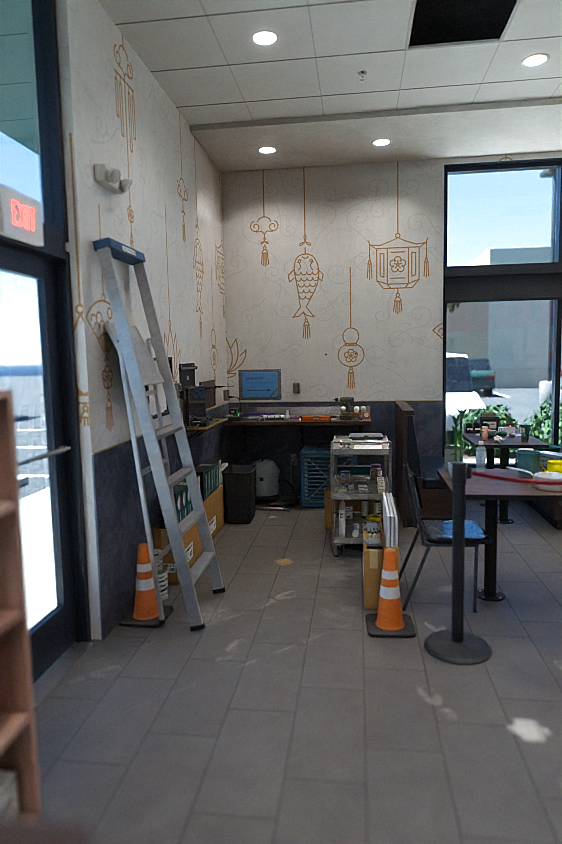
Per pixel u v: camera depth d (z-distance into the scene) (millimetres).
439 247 6135
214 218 6042
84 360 3165
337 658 3067
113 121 3541
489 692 2733
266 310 6436
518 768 2233
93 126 3271
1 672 1838
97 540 3265
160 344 3796
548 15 3578
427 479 5266
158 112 4350
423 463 5951
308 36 3758
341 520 4550
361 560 4511
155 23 3576
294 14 3512
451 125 5157
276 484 6304
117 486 3531
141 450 3926
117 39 3610
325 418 5935
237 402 6570
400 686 2797
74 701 2730
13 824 653
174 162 4725
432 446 6346
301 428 6503
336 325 6355
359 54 3998
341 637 3293
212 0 3357
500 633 3301
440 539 3554
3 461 1762
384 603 3342
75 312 3144
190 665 3028
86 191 3180
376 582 3608
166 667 3013
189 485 3870
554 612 3550
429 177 6076
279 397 6516
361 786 2157
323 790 2141
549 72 4315
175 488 4234
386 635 3272
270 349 6475
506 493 3394
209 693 2772
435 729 2473
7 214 2483
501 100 4781
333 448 4459
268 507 6015
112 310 3264
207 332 5726
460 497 3032
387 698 2702
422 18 4024
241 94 4570
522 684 2793
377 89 4534
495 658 3034
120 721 2573
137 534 3844
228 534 5239
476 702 2657
